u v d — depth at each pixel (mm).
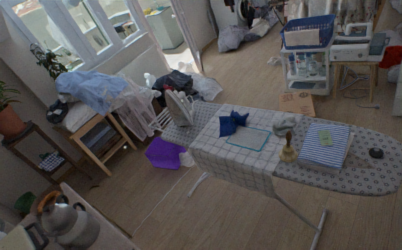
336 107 2339
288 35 2305
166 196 2253
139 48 3623
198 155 1292
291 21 2525
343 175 882
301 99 2329
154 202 2249
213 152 1217
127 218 2217
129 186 2539
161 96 3213
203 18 4593
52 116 2320
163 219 2068
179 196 2198
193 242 1811
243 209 1872
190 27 4369
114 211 2342
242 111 1390
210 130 1364
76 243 961
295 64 2600
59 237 952
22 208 2548
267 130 1201
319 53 3191
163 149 2430
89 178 2829
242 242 1682
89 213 1162
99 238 1024
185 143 1358
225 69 3812
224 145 1230
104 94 2487
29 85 2485
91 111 2470
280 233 1637
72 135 2351
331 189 868
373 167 864
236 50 4223
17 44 2480
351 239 1459
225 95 3227
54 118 2330
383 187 799
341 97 2418
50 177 2757
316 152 943
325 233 1536
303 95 2365
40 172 2410
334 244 1472
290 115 1219
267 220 1738
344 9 2410
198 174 2321
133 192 2449
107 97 2490
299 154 972
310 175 930
